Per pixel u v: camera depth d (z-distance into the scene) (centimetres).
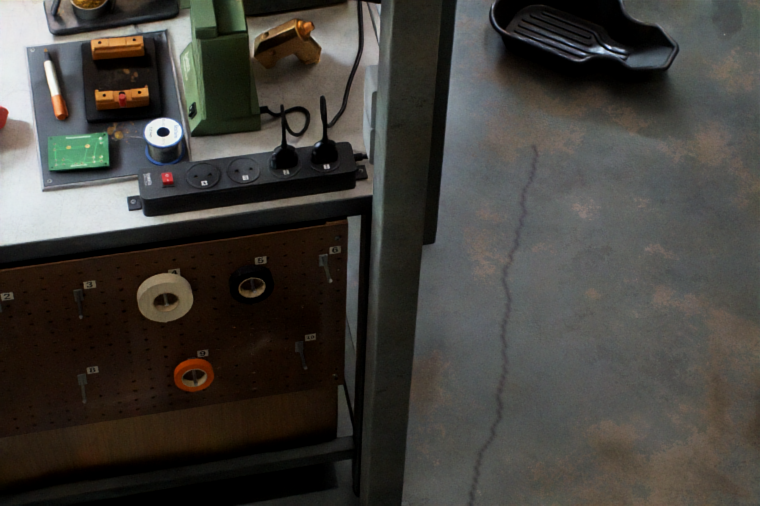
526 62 379.8
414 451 322.0
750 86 377.3
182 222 243.6
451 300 342.1
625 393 330.7
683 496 318.2
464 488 317.7
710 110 373.0
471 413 327.1
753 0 392.4
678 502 317.4
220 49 238.9
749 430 326.8
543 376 332.4
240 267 251.7
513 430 325.2
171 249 247.1
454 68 378.2
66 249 243.3
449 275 345.7
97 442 292.9
